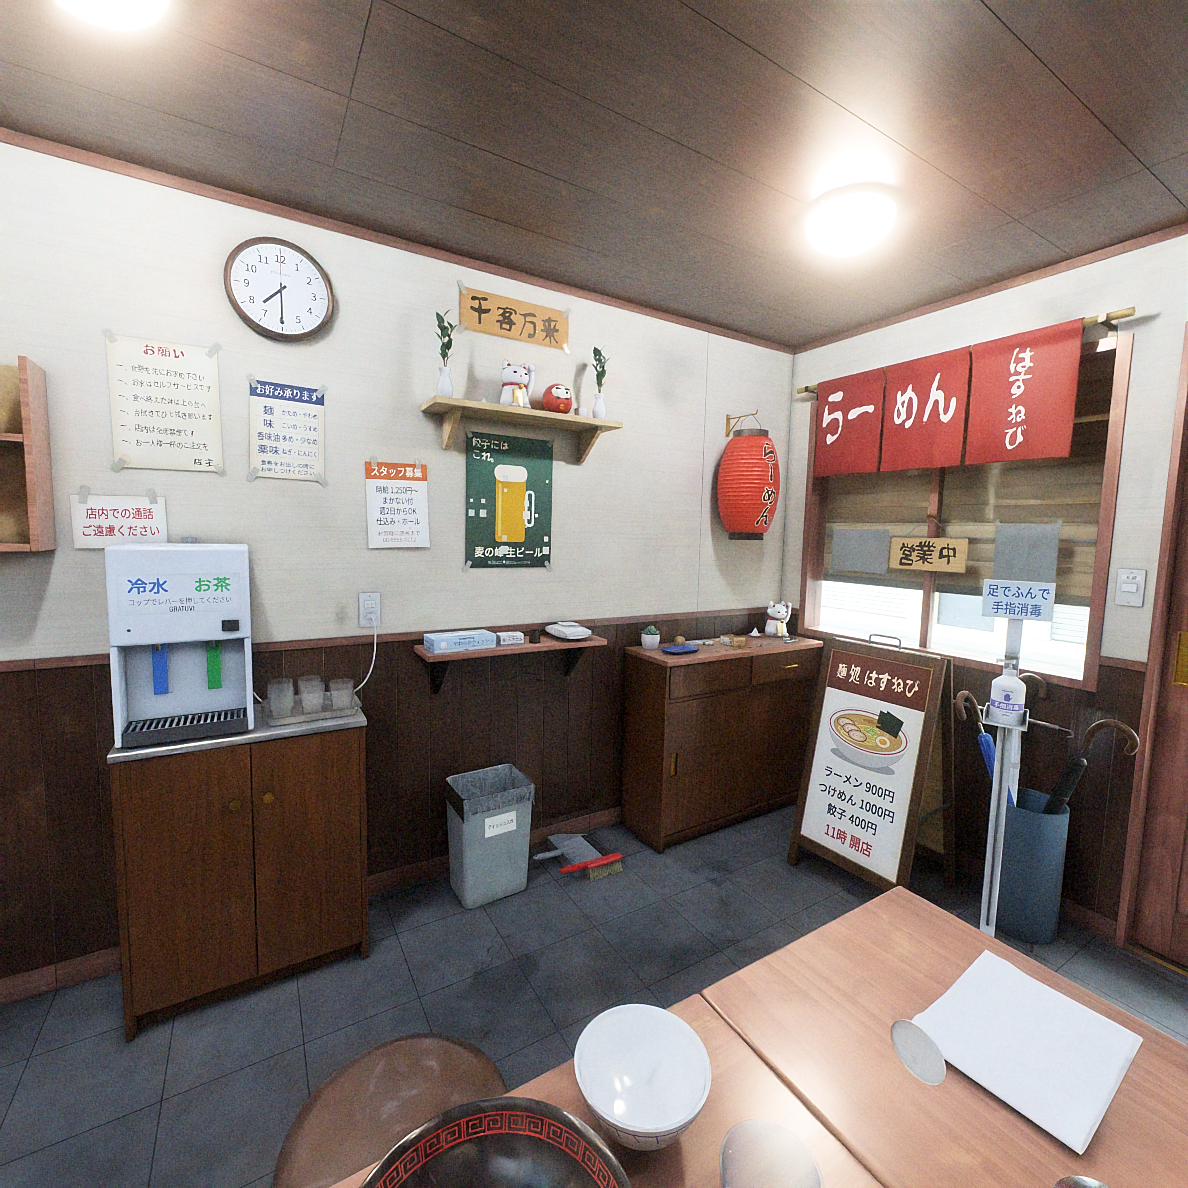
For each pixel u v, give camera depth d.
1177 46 1.124
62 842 1.627
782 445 3.015
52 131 1.447
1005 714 1.730
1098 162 1.473
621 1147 0.504
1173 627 1.834
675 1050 0.556
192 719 1.585
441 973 1.741
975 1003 0.665
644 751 2.488
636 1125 0.511
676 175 1.567
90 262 1.547
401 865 2.147
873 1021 0.641
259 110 1.357
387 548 2.018
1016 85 1.230
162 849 1.488
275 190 1.681
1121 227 1.774
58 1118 1.295
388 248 1.931
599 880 2.223
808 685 2.865
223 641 1.610
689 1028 0.555
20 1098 1.337
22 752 1.565
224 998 1.630
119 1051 1.461
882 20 1.083
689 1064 0.540
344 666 1.979
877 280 2.178
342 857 1.727
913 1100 0.552
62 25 1.135
